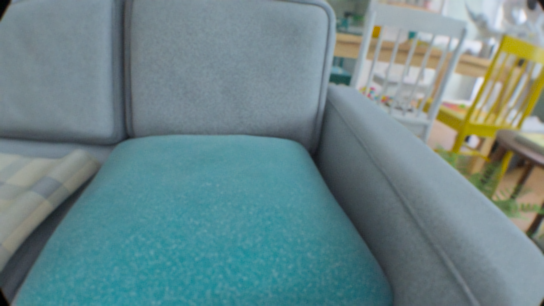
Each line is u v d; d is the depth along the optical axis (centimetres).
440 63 96.7
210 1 54.3
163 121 60.9
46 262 23.2
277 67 58.1
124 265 23.4
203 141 46.5
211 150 42.7
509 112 118.0
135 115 62.0
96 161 53.1
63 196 43.2
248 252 26.1
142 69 57.3
